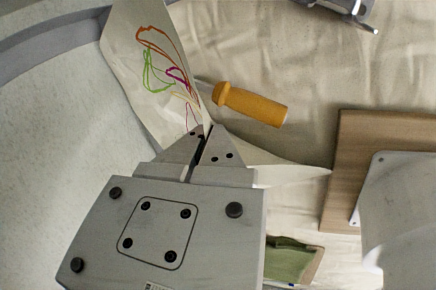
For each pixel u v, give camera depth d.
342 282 0.394
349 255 0.293
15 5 0.077
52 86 0.160
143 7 0.100
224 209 0.063
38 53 0.123
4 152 0.109
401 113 0.122
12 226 0.108
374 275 0.319
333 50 0.125
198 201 0.067
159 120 0.244
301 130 0.180
